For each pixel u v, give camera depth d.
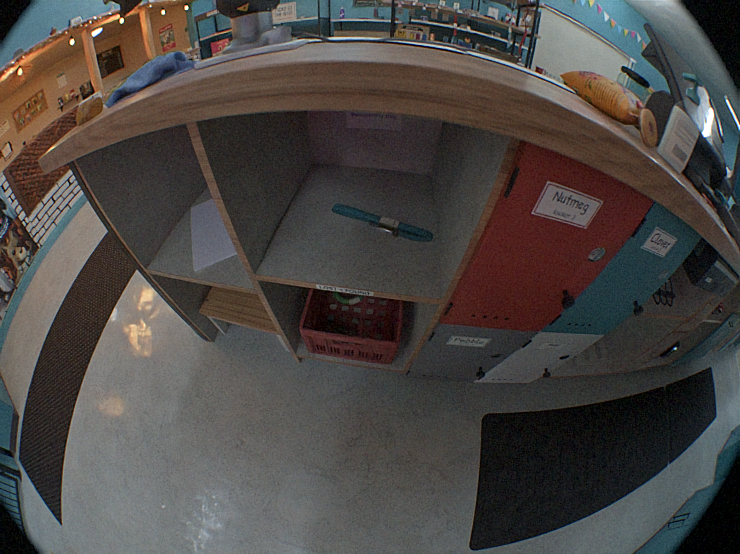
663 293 0.410
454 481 0.668
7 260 0.765
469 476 0.673
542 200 0.252
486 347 0.576
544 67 2.669
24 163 0.779
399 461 0.728
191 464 0.661
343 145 0.704
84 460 0.507
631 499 0.365
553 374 0.789
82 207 1.744
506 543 0.467
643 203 0.196
